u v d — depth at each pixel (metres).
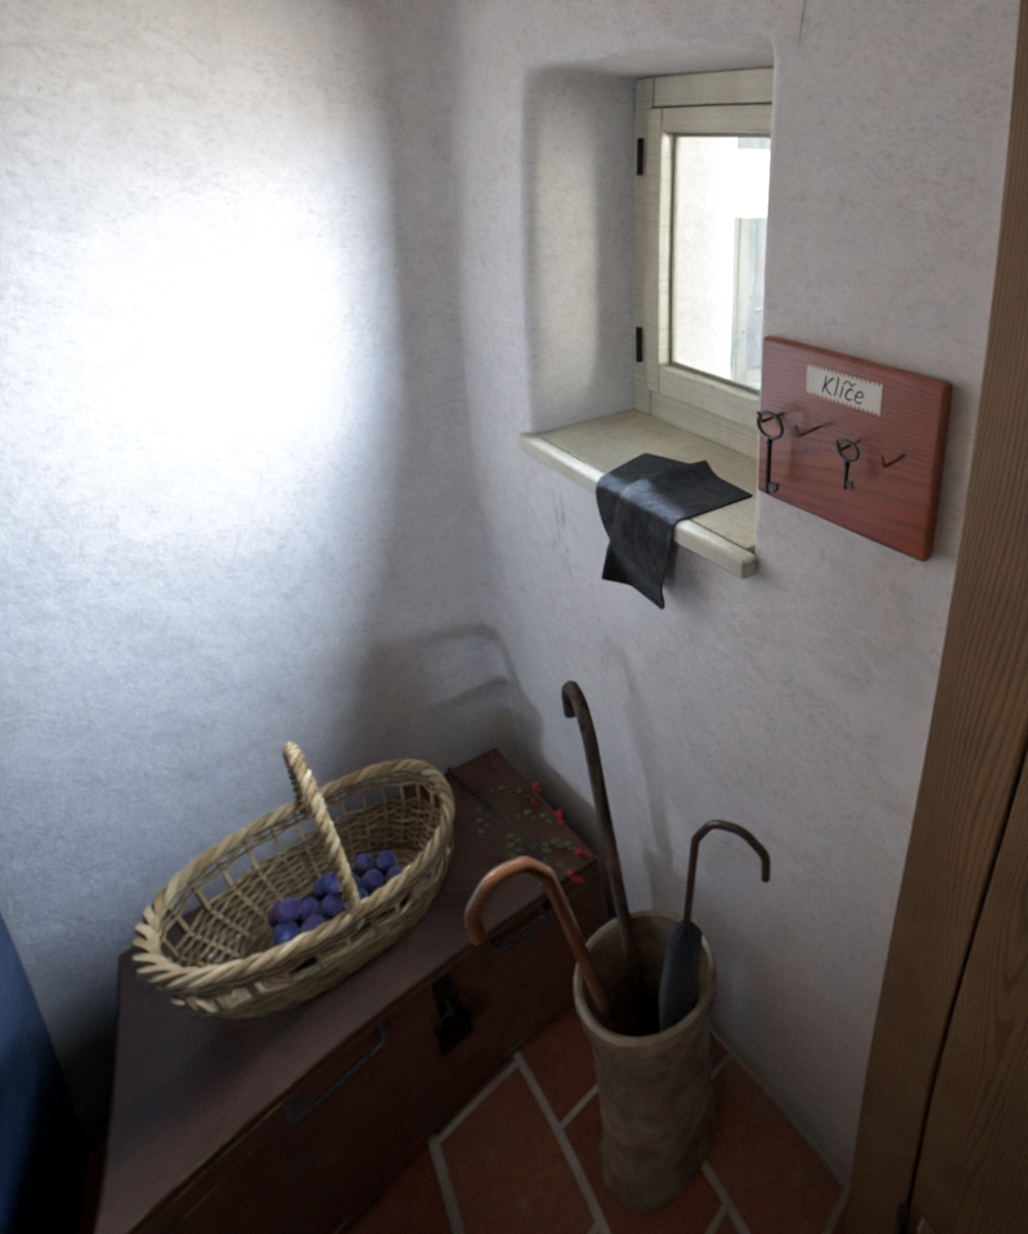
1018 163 0.511
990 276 0.597
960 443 0.648
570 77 1.049
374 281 1.150
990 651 0.612
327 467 1.154
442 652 1.409
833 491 0.733
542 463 1.172
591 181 1.132
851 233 0.679
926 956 0.750
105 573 0.928
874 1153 0.920
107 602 0.937
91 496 0.898
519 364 1.157
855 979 0.931
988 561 0.597
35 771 0.928
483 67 1.074
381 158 1.105
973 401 0.631
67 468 0.873
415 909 1.045
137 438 0.923
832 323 0.715
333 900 1.034
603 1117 1.034
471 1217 1.043
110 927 1.042
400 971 1.007
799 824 0.927
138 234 0.874
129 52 0.826
